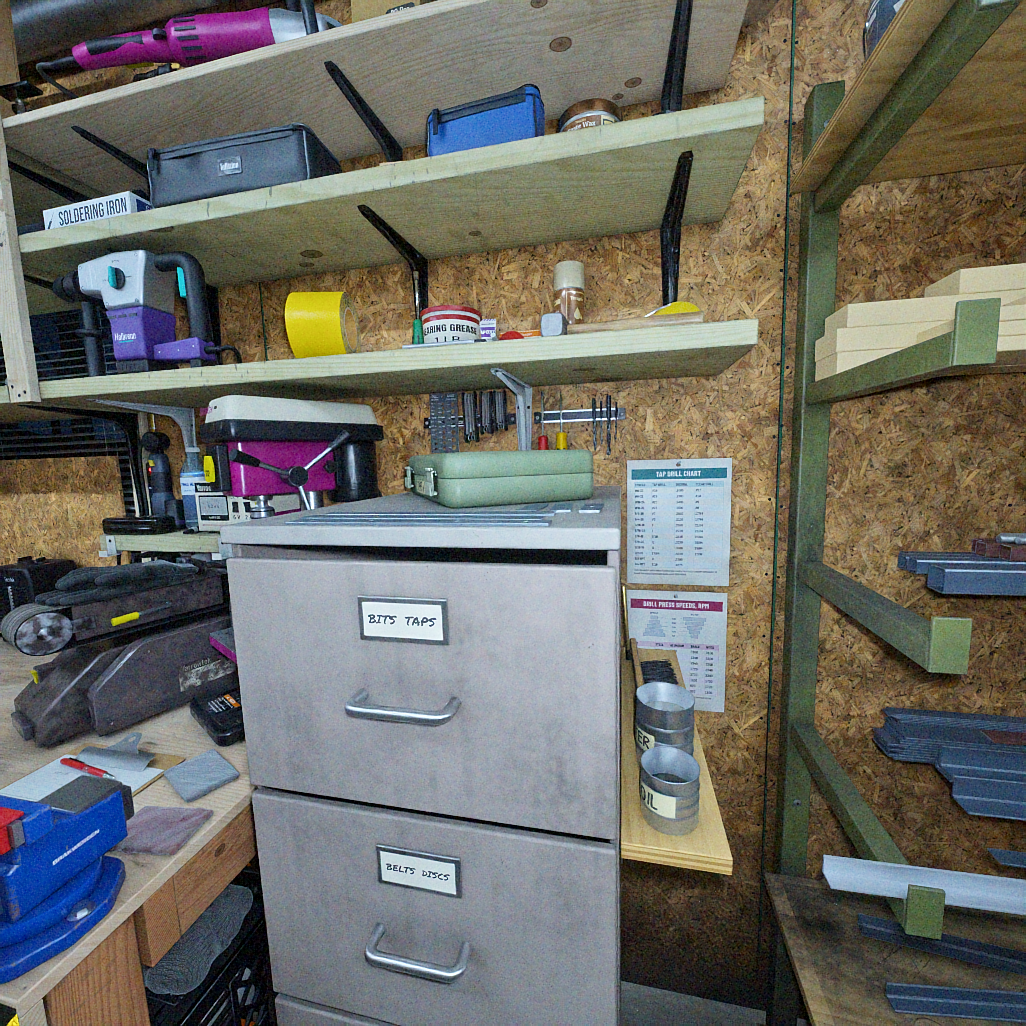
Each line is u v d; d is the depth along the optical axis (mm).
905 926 562
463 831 514
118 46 821
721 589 1015
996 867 961
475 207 851
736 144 695
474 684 489
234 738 822
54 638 823
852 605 695
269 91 875
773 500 970
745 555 996
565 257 1002
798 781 959
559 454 686
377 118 951
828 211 823
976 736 810
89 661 871
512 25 755
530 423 1059
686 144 692
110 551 1113
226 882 663
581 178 771
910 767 975
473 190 797
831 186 759
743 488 980
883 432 911
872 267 882
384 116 949
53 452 1422
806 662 928
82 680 855
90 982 505
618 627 463
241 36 829
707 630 1028
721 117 662
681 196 809
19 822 453
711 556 1007
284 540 519
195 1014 619
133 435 1286
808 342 858
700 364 837
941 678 941
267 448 883
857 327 756
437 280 1070
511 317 1044
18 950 461
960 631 509
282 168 843
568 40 786
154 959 559
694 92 908
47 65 844
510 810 498
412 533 483
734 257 931
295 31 839
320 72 835
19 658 1230
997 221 831
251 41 835
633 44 797
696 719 1063
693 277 952
